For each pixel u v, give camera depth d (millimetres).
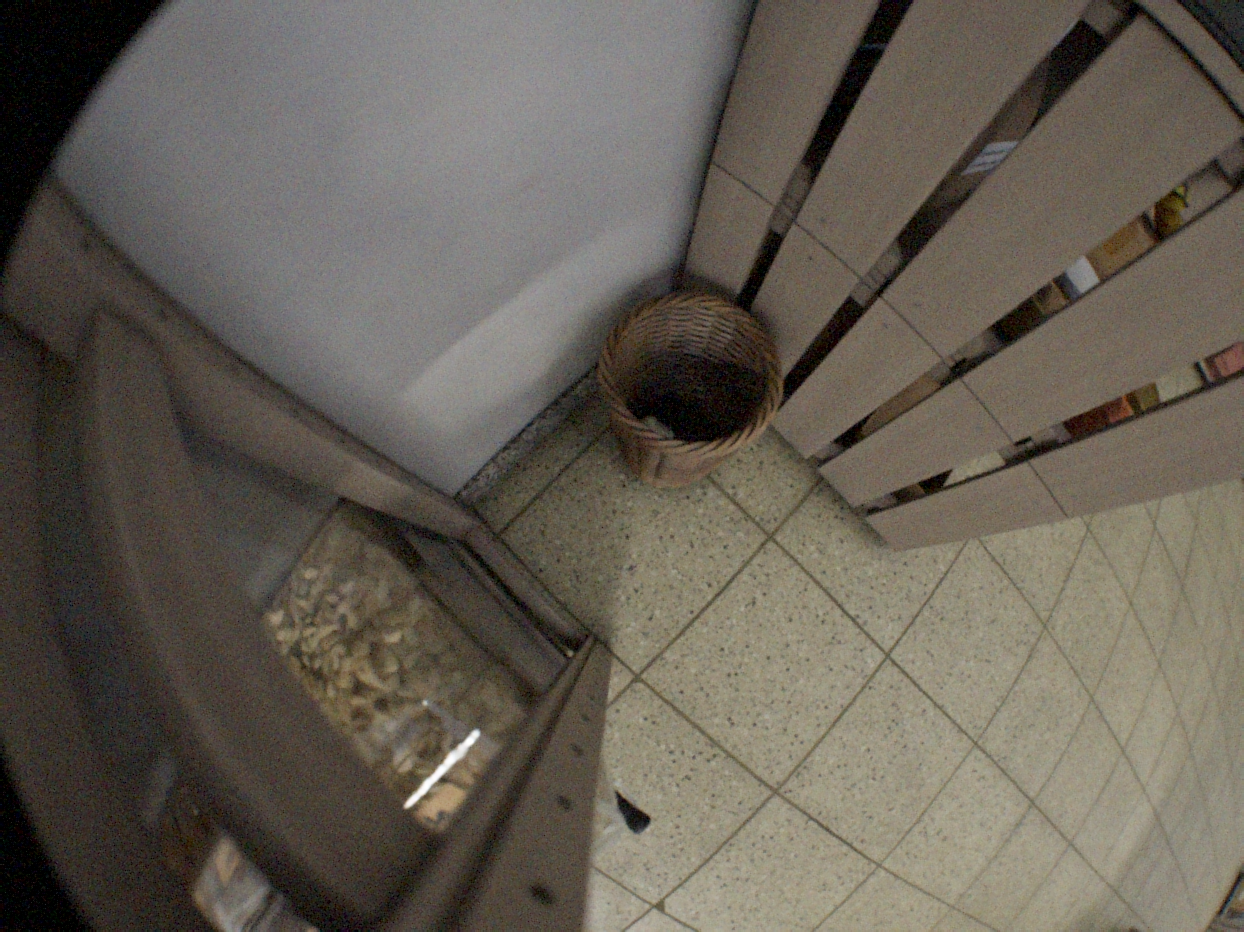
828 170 321
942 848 712
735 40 261
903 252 366
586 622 675
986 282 302
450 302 319
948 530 597
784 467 773
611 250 448
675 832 641
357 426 327
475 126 195
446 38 123
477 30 131
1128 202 163
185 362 105
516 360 480
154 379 78
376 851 65
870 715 731
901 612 771
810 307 481
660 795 649
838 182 326
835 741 713
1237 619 1104
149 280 76
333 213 166
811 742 705
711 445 482
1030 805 763
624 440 552
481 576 564
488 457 610
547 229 341
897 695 745
